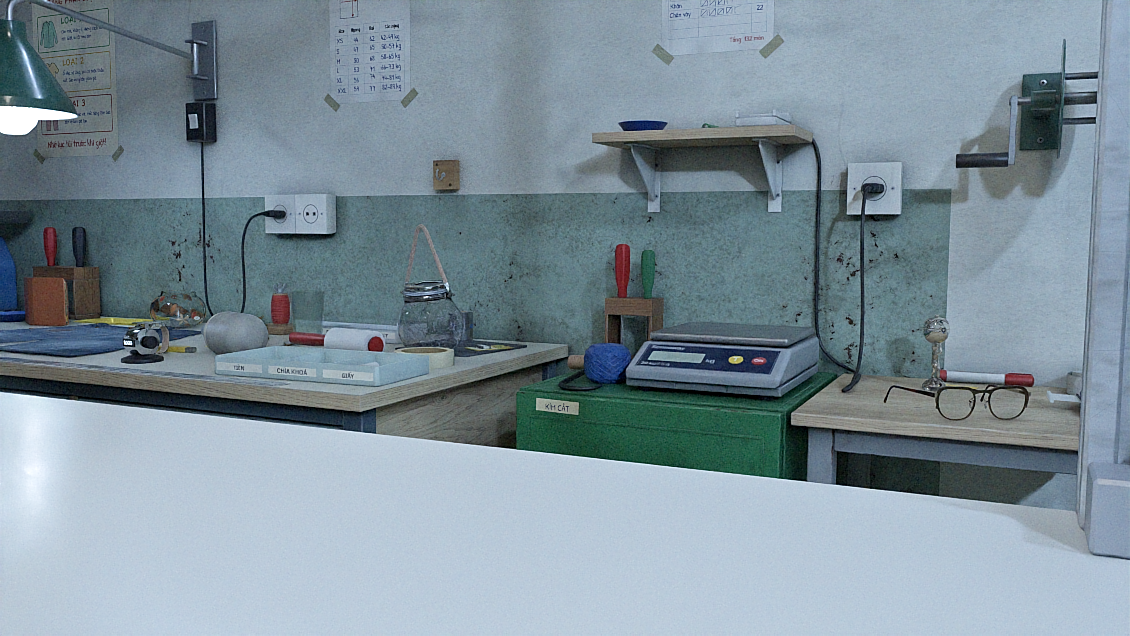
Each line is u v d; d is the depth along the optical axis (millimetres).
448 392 1608
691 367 1468
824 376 1679
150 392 1556
